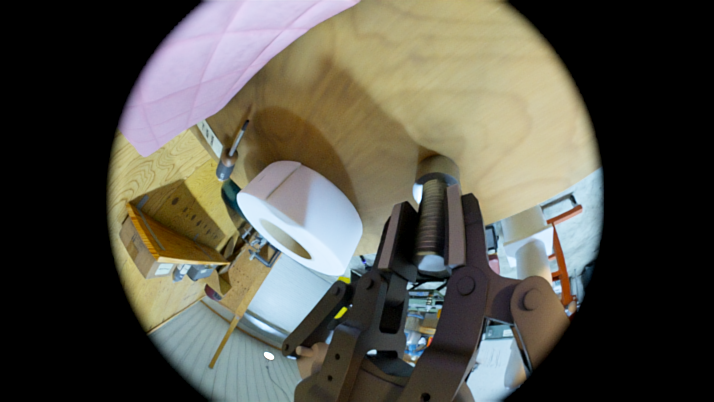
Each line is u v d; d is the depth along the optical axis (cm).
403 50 5.6
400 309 5.7
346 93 8.6
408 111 8.0
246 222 39.4
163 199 28.5
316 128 11.3
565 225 58.9
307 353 5.1
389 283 5.6
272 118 12.1
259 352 286.4
